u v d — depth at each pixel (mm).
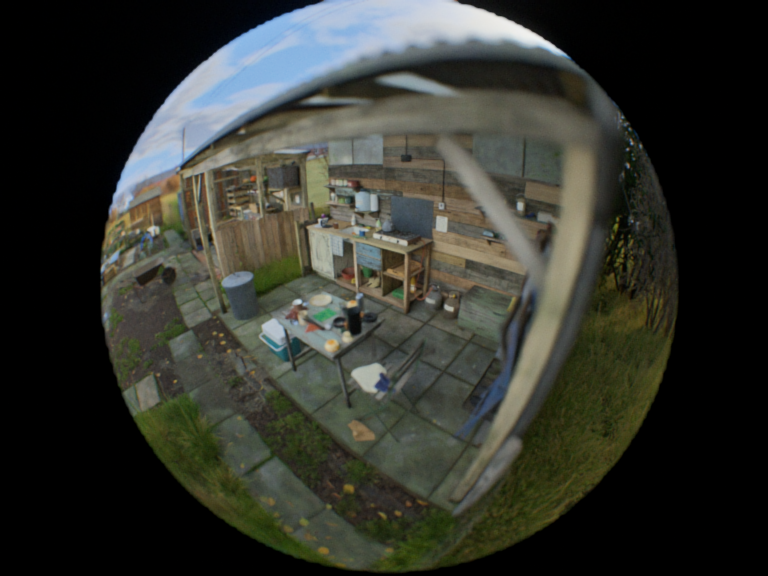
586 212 476
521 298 1230
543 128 475
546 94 730
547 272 613
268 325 2684
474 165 636
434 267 3625
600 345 2601
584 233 497
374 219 4002
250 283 3247
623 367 2212
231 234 3975
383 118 738
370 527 1193
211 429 1754
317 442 1832
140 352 2393
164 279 4149
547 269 612
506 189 2611
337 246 3740
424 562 814
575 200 485
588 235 506
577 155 439
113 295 3749
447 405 2185
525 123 498
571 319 591
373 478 1568
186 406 1855
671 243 1958
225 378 2352
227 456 1550
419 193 3342
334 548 980
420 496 1428
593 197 423
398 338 3061
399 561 883
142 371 2113
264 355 2732
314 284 4279
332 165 4145
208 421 1824
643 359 2174
